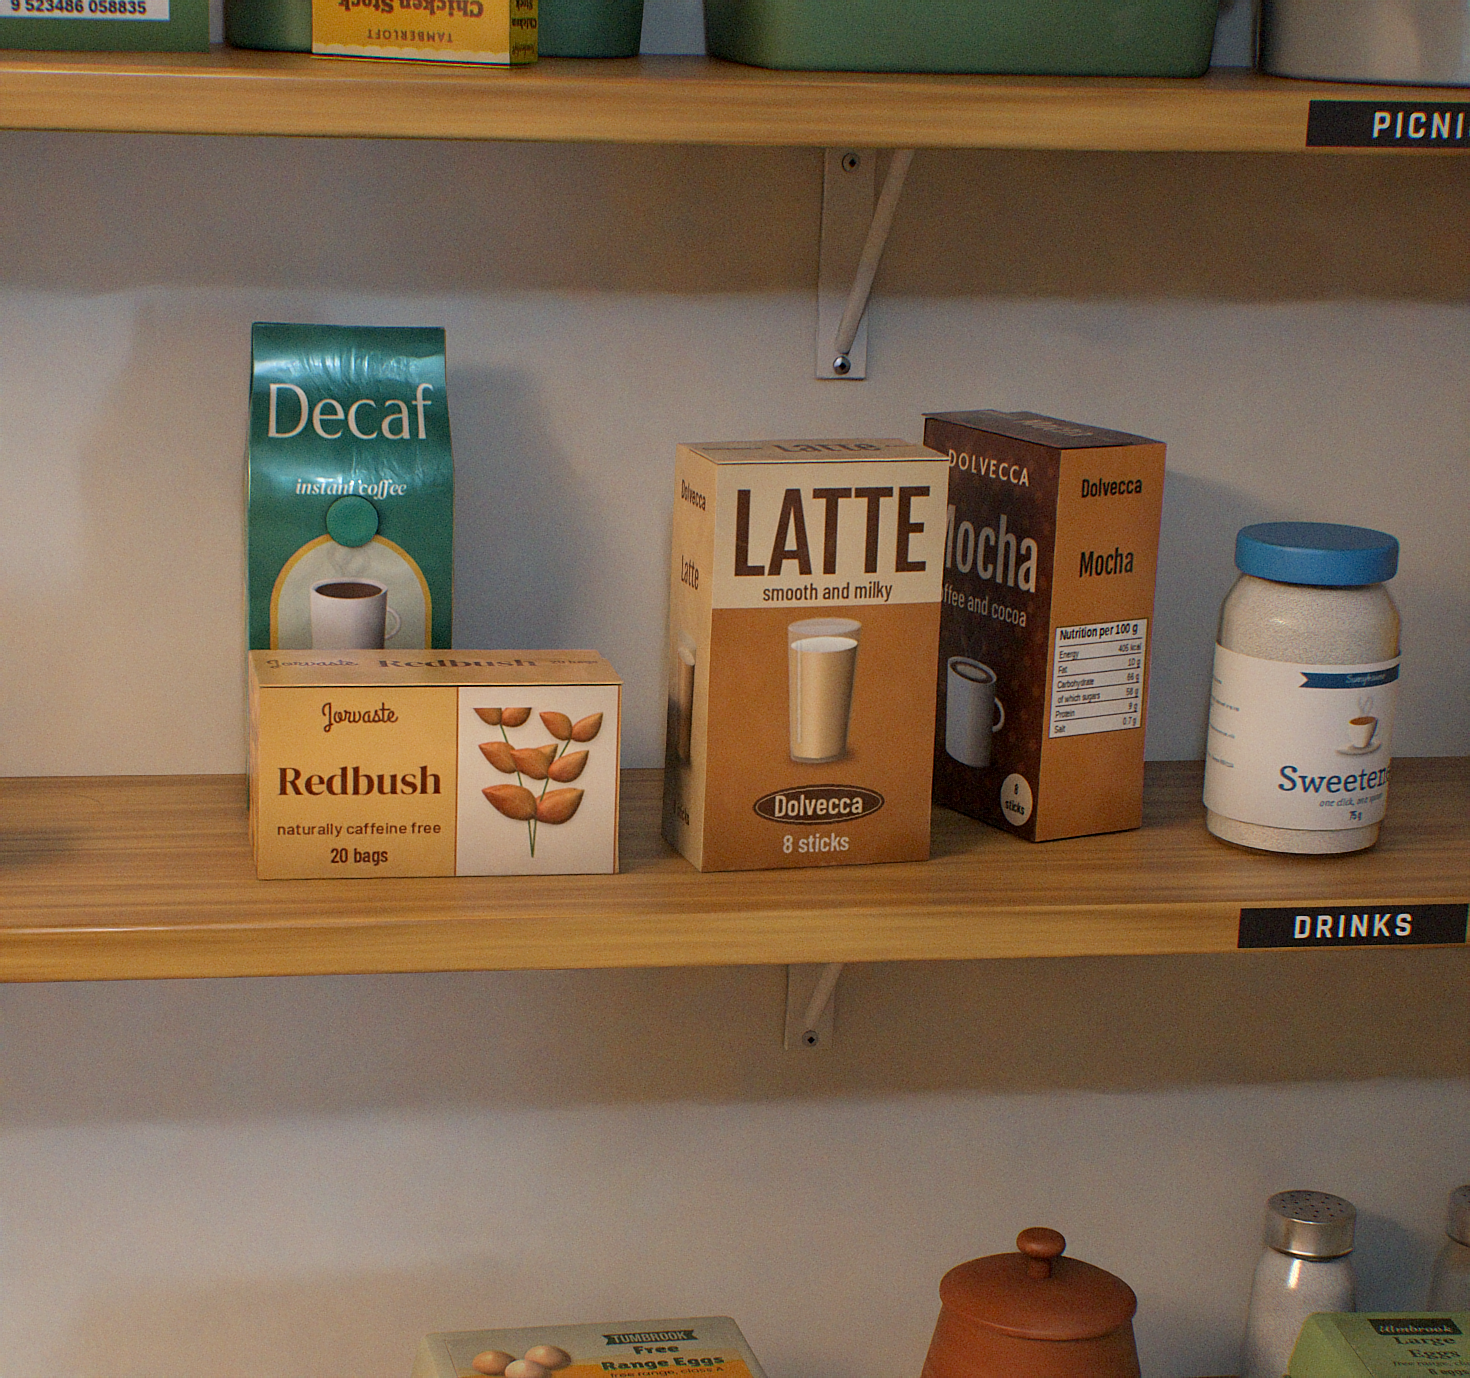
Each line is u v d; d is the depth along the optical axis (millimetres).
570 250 1381
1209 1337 1572
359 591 1328
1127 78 1260
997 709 1352
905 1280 1536
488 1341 1415
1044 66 1253
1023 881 1288
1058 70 1255
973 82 1195
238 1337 1487
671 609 1308
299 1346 1493
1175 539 1461
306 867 1259
